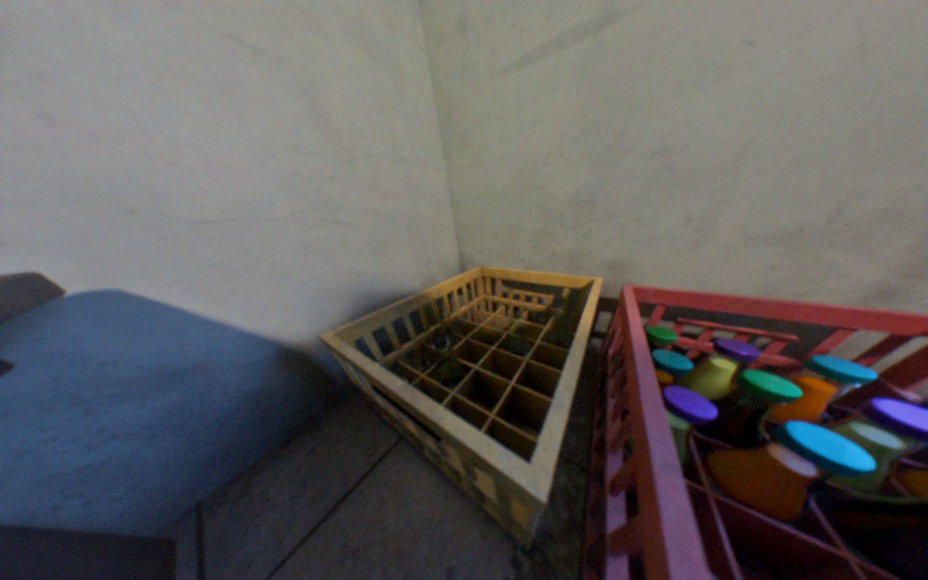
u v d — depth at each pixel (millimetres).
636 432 139
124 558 189
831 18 187
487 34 324
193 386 241
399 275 449
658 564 84
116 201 180
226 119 217
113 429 204
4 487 169
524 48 309
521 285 542
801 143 225
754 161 248
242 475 292
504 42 317
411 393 163
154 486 234
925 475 170
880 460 165
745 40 213
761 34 207
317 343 342
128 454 214
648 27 241
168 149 194
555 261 455
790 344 312
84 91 160
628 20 246
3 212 148
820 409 214
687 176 283
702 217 296
